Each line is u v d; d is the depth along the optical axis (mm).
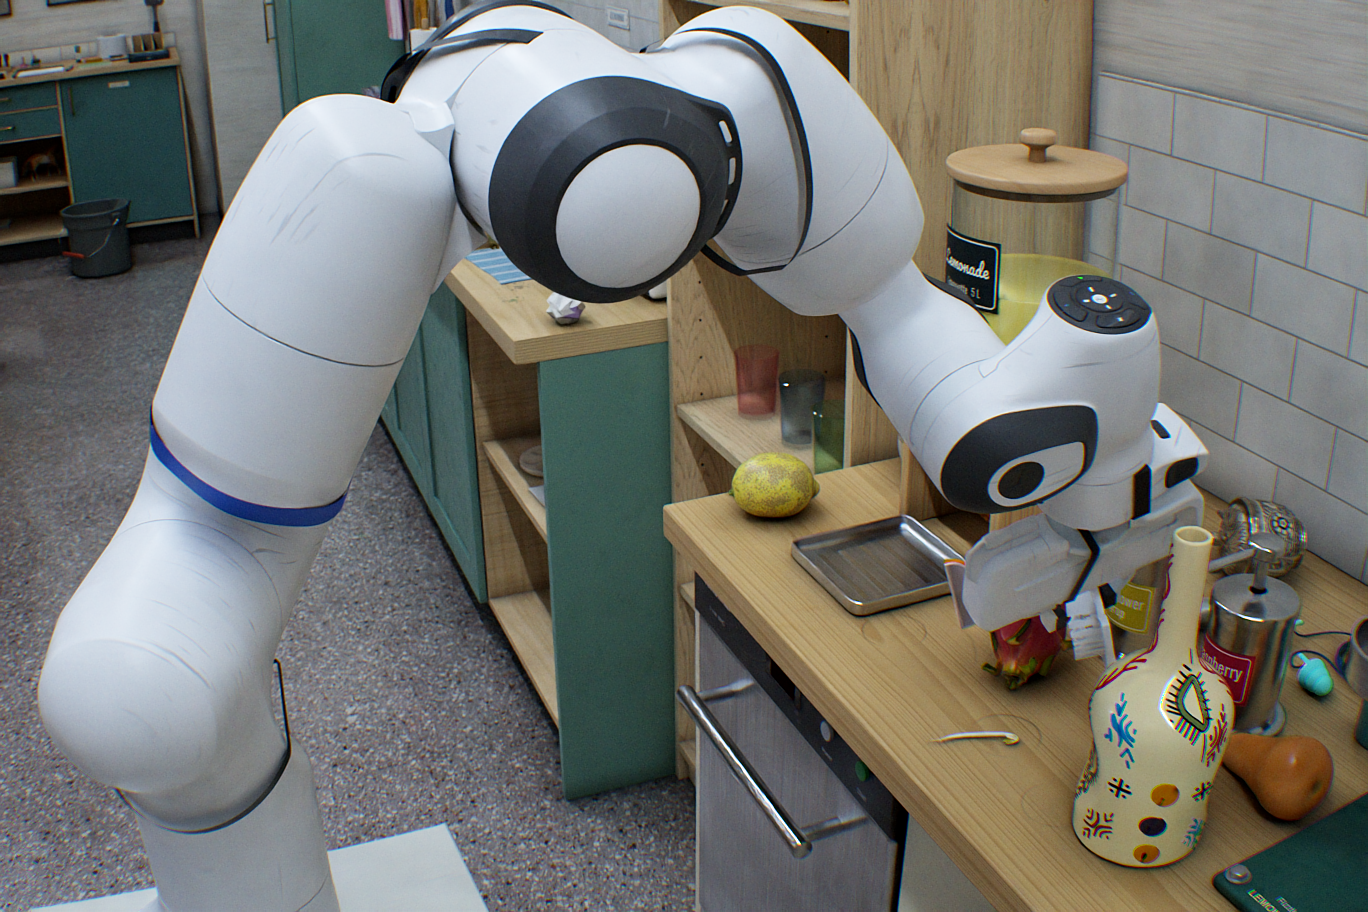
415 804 2397
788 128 649
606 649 2319
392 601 3124
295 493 644
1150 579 1119
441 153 626
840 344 2266
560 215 566
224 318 613
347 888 952
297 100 5649
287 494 643
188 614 629
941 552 1372
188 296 5585
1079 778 1005
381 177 594
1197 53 1393
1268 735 1013
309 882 748
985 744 1063
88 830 2315
